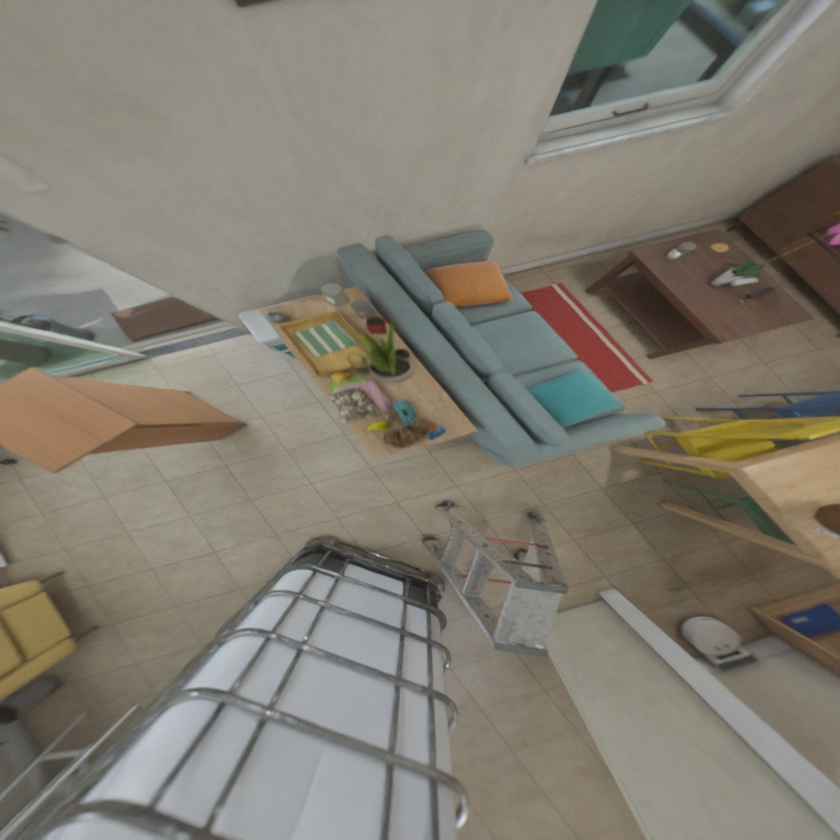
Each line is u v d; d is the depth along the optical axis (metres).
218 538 1.683
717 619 1.613
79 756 1.486
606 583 1.656
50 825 0.502
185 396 1.663
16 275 1.889
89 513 1.699
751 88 0.952
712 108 1.014
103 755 0.889
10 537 1.681
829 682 1.356
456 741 1.553
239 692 0.765
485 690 1.585
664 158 1.181
